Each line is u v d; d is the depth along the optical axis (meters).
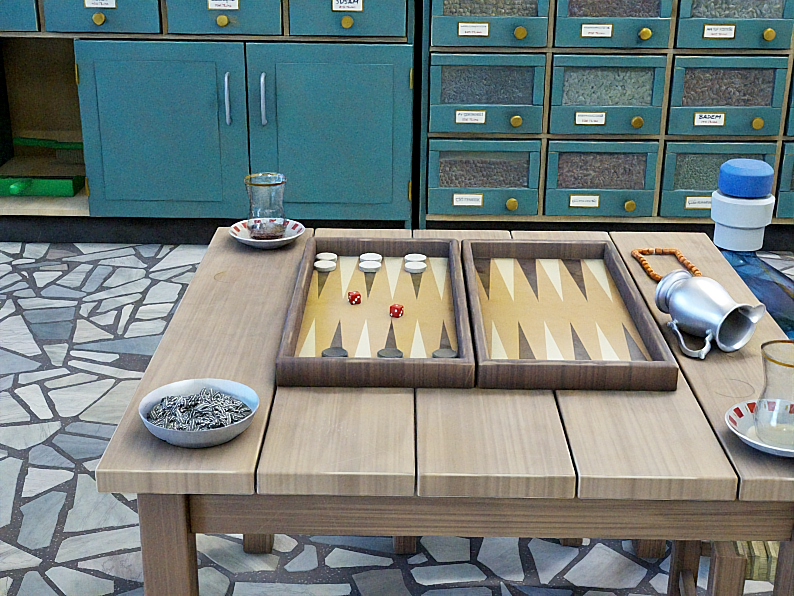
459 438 1.063
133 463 1.014
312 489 1.008
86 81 2.935
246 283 1.439
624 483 1.004
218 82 2.933
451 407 1.122
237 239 1.557
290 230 1.610
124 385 2.318
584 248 1.515
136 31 2.889
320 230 1.644
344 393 1.149
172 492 1.010
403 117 2.962
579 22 2.875
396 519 1.066
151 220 3.128
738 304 1.248
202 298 1.389
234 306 1.365
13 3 2.867
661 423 1.095
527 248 1.515
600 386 1.158
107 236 3.145
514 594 1.679
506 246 1.515
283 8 2.885
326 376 1.156
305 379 1.158
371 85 2.931
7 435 2.117
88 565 1.736
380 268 1.471
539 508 1.061
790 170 3.007
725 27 2.876
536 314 1.335
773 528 1.066
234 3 2.862
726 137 2.996
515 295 1.391
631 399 1.143
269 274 1.470
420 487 1.007
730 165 1.721
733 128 2.968
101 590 1.677
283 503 1.060
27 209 3.076
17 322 2.621
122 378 2.351
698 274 1.460
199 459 1.021
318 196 3.036
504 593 1.680
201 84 2.932
